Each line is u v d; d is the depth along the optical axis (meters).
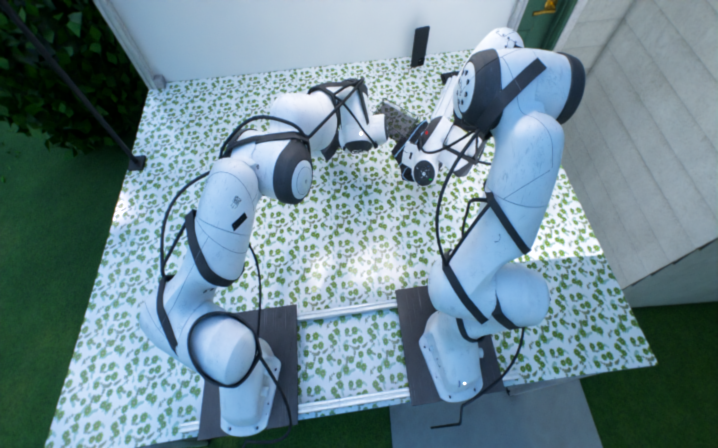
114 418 0.879
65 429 0.872
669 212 1.398
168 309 0.566
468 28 1.451
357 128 0.915
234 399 0.781
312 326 0.977
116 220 1.154
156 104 1.409
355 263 1.065
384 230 1.116
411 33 1.435
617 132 1.634
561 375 0.902
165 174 1.241
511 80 0.483
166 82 1.467
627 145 1.582
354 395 0.891
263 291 1.028
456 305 0.599
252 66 1.462
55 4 1.971
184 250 1.097
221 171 0.547
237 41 1.367
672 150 1.378
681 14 1.323
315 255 1.080
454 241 1.092
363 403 0.865
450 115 1.261
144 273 1.063
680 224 1.357
